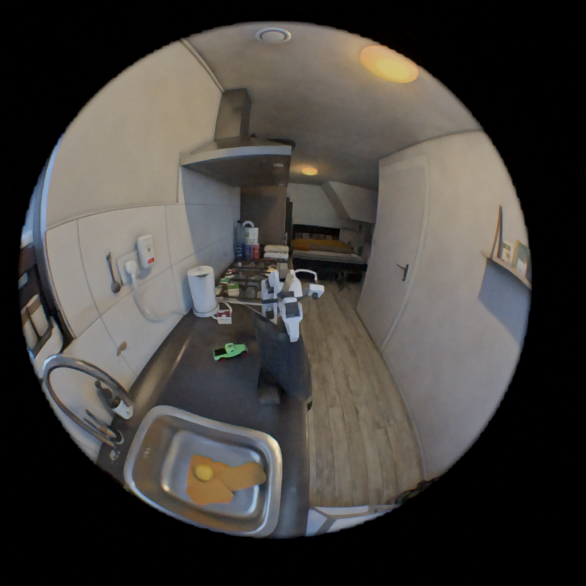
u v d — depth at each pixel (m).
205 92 0.402
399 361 1.191
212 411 0.329
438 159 0.547
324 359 1.571
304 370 0.411
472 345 0.375
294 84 0.497
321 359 1.573
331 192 3.997
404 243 1.291
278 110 0.877
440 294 0.808
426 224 0.947
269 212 1.607
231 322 0.720
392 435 0.618
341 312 2.415
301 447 0.246
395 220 1.414
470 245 0.472
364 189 3.552
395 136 0.806
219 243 1.165
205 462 0.236
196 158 0.511
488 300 0.299
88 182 0.138
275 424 0.314
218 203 1.040
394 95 0.283
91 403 0.109
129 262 0.345
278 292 0.375
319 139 1.410
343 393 1.157
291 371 0.385
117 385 0.135
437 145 0.470
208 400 0.360
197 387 0.394
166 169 0.450
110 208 0.248
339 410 0.999
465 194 0.405
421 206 0.953
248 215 1.630
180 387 0.378
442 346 0.683
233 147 0.496
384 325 1.582
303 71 0.342
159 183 0.440
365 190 3.560
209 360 0.505
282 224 1.651
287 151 0.497
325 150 1.725
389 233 1.562
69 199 0.094
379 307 1.748
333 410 1.008
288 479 0.157
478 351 0.299
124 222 0.319
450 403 0.355
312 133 1.282
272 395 0.372
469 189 0.344
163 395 0.330
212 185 0.890
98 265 0.242
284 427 0.305
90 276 0.214
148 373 0.384
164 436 0.251
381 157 1.425
